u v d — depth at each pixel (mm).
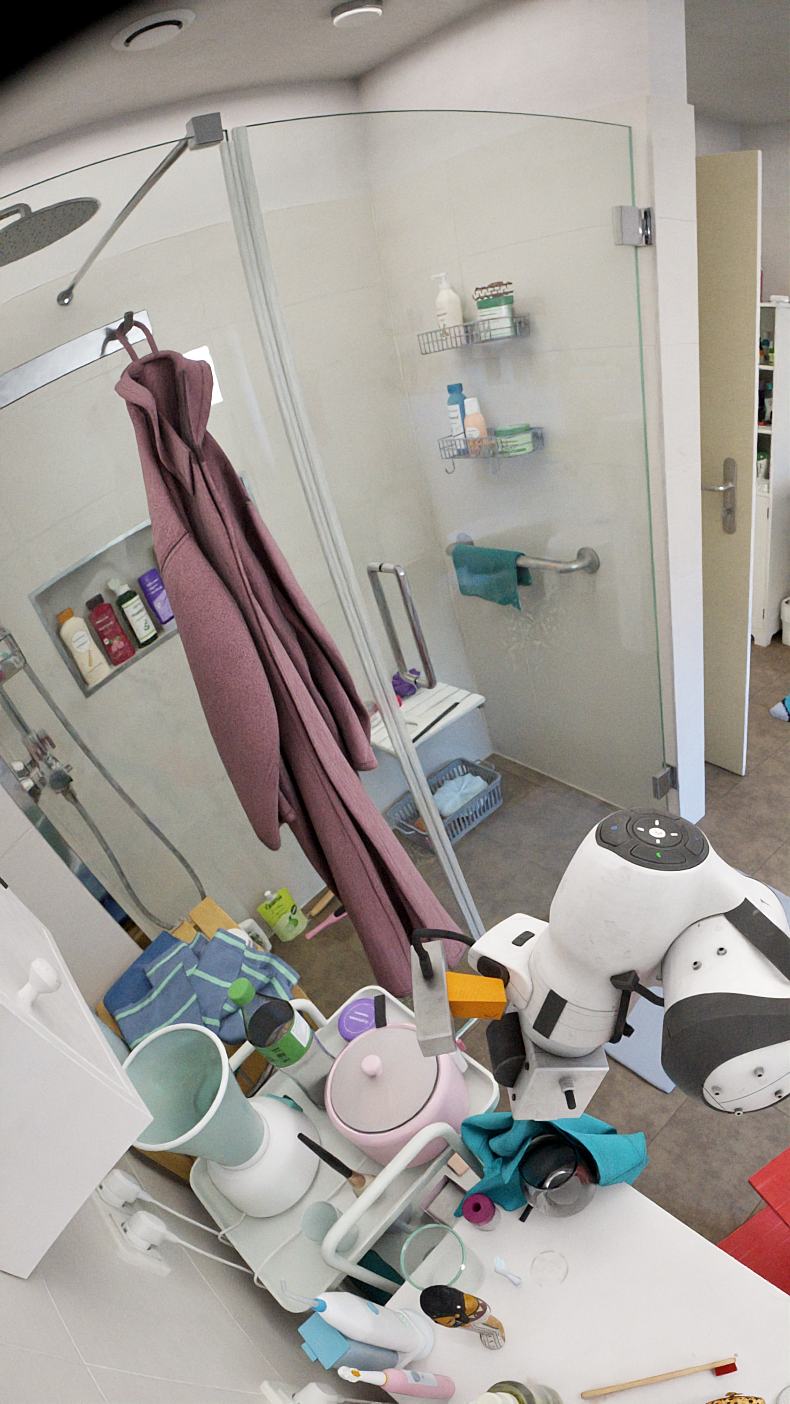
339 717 898
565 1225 794
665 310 836
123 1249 493
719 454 1378
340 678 859
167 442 429
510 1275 726
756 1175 988
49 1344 295
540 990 483
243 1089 979
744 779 2334
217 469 517
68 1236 426
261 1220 758
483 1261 772
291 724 807
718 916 457
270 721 759
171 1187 788
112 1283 439
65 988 402
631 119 437
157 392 383
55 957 437
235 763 805
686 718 1824
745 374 1146
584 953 441
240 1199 711
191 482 479
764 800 2274
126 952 850
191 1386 422
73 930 748
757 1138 1660
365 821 993
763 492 2209
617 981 455
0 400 252
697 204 761
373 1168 796
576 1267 769
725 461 1384
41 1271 349
